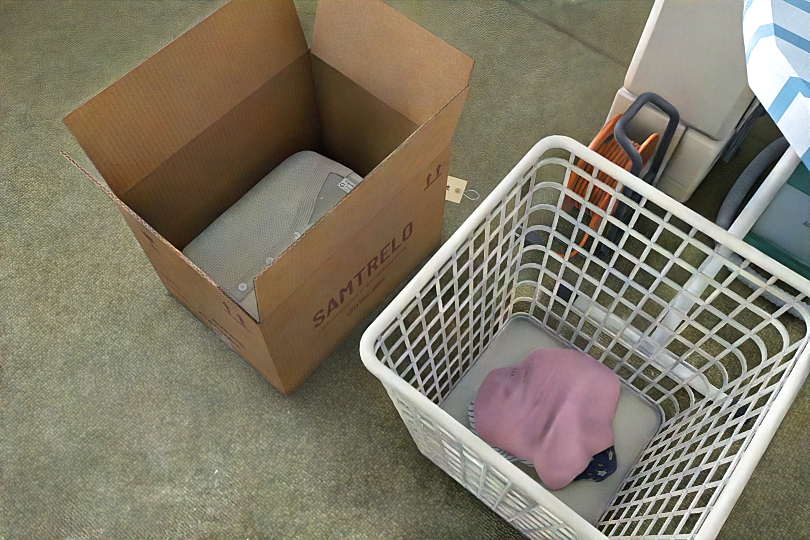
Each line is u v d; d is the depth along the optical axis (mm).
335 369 1241
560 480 1049
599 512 1133
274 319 983
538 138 1488
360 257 1092
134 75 977
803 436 1202
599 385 1093
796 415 1219
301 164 1298
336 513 1128
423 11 1656
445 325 1011
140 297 1298
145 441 1175
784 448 1192
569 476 1052
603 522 1084
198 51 1035
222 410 1203
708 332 1016
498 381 1093
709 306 983
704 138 1238
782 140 1463
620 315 1301
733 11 1036
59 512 1121
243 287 1178
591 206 1006
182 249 1251
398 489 1148
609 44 1618
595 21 1652
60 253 1337
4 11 1628
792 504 1149
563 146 959
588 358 1120
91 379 1223
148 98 1009
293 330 1058
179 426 1188
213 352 1251
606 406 1095
